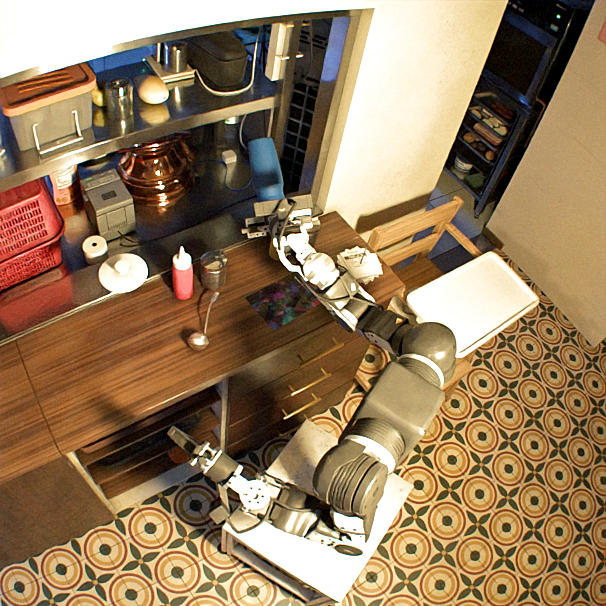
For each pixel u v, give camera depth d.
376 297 1.462
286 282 1.446
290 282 1.448
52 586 1.523
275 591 1.676
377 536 1.415
